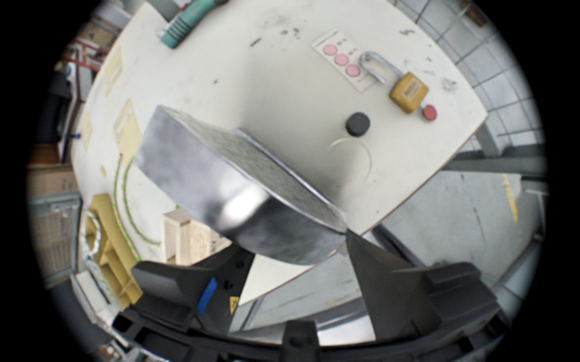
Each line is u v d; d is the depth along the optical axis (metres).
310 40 0.184
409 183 0.182
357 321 0.207
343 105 0.189
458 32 0.690
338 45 0.177
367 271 0.081
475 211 0.858
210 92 0.222
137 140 0.266
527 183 0.119
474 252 0.879
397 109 0.175
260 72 0.204
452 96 0.153
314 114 0.197
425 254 0.982
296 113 0.201
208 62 0.217
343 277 1.129
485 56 0.657
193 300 0.052
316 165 0.204
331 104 0.191
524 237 0.714
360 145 0.190
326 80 0.188
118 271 0.310
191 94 0.229
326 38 0.179
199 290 0.056
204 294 0.058
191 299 0.051
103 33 0.802
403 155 0.180
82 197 0.375
